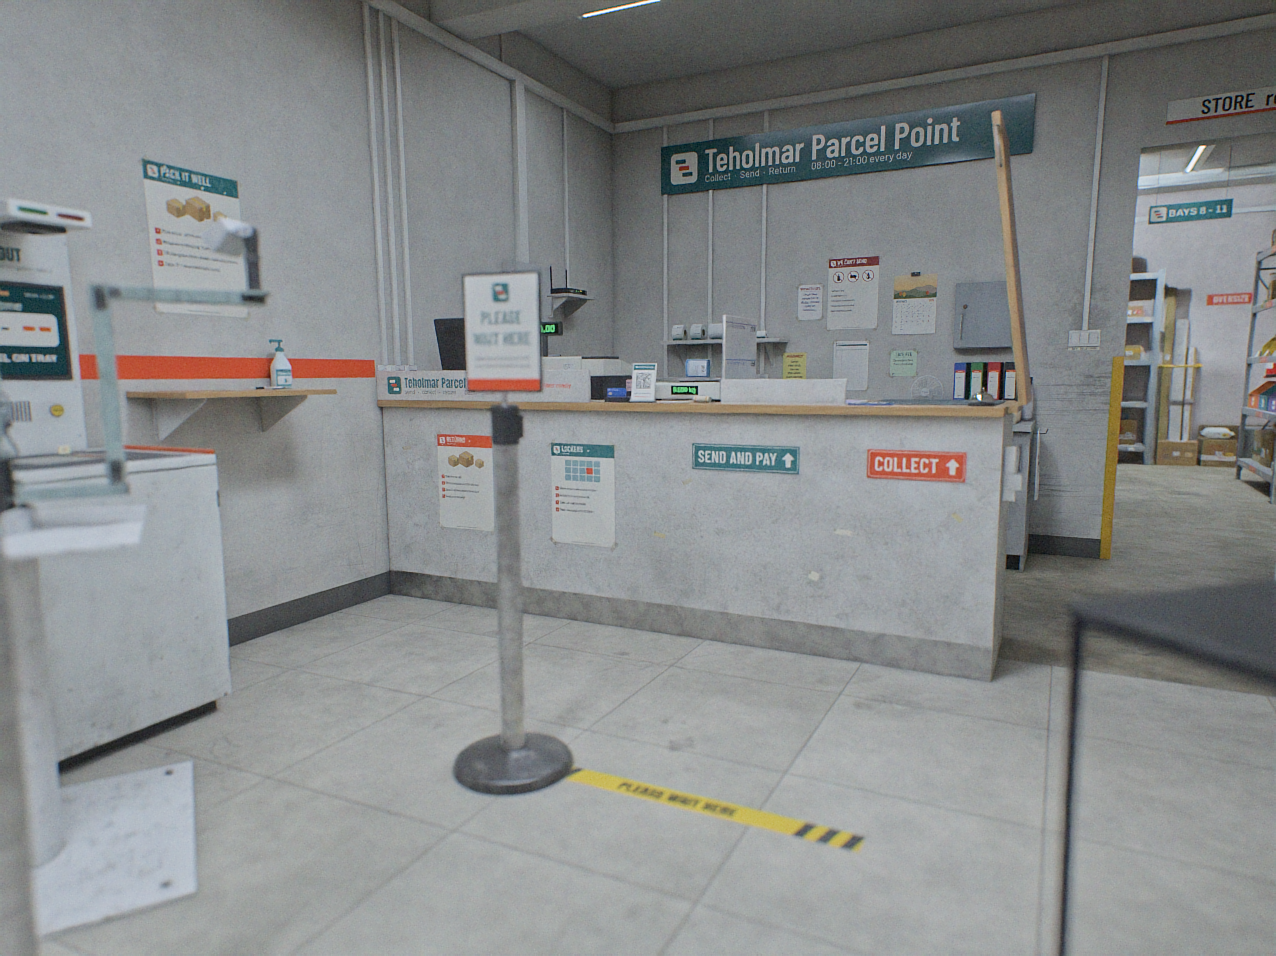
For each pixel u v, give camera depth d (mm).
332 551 3691
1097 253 4528
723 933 1588
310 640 3331
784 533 3107
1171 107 4316
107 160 2775
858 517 2978
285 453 3443
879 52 4892
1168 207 7577
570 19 4551
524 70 4773
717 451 3183
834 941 1567
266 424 3321
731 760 2281
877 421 2910
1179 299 9342
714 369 5565
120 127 2808
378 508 3924
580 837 1911
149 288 1808
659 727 2492
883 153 4926
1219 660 876
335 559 3709
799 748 2352
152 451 2648
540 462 3551
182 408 2889
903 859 1825
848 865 1802
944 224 4841
